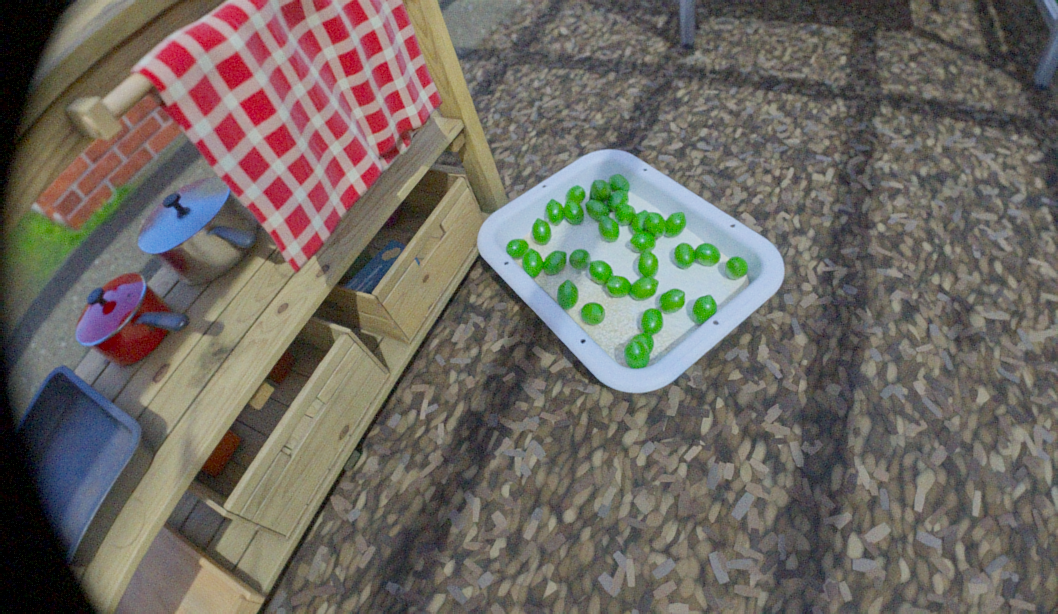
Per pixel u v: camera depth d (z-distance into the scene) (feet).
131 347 2.507
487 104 5.822
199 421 2.288
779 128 4.781
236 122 1.842
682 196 3.738
